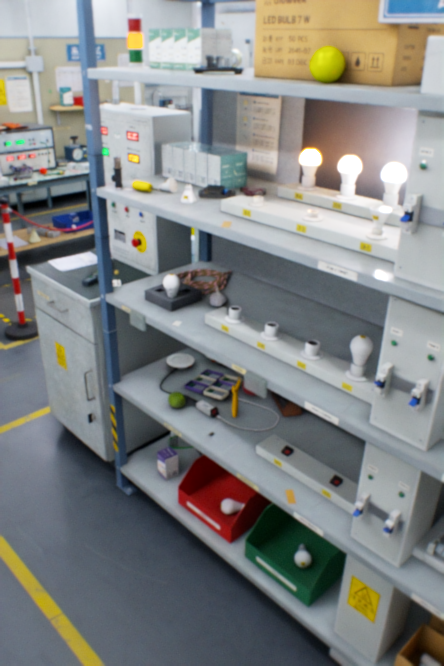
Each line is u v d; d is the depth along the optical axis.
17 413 3.092
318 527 1.662
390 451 1.376
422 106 1.061
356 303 1.991
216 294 2.051
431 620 1.752
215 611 2.031
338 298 2.042
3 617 1.990
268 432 2.061
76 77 5.257
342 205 1.714
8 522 2.392
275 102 1.974
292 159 1.999
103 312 2.199
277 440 1.964
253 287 2.227
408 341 1.287
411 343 1.283
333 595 1.946
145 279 2.286
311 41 1.317
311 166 1.786
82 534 2.342
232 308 1.884
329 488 1.755
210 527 2.210
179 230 2.470
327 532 1.642
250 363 1.706
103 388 2.450
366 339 1.519
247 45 7.413
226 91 2.122
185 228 2.490
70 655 1.871
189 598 2.078
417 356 1.282
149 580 2.146
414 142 1.134
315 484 1.782
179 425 2.091
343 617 1.764
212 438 2.026
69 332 2.472
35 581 2.129
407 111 1.638
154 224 2.376
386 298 1.894
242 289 2.208
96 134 1.895
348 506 1.704
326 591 1.961
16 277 3.741
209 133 2.232
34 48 4.871
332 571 1.940
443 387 1.279
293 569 2.039
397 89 1.155
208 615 2.016
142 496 2.546
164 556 2.249
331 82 1.313
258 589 2.117
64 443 2.870
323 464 1.855
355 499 1.713
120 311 2.372
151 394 2.271
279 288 2.221
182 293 2.069
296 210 1.605
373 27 1.205
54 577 2.149
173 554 2.259
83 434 2.707
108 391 2.476
